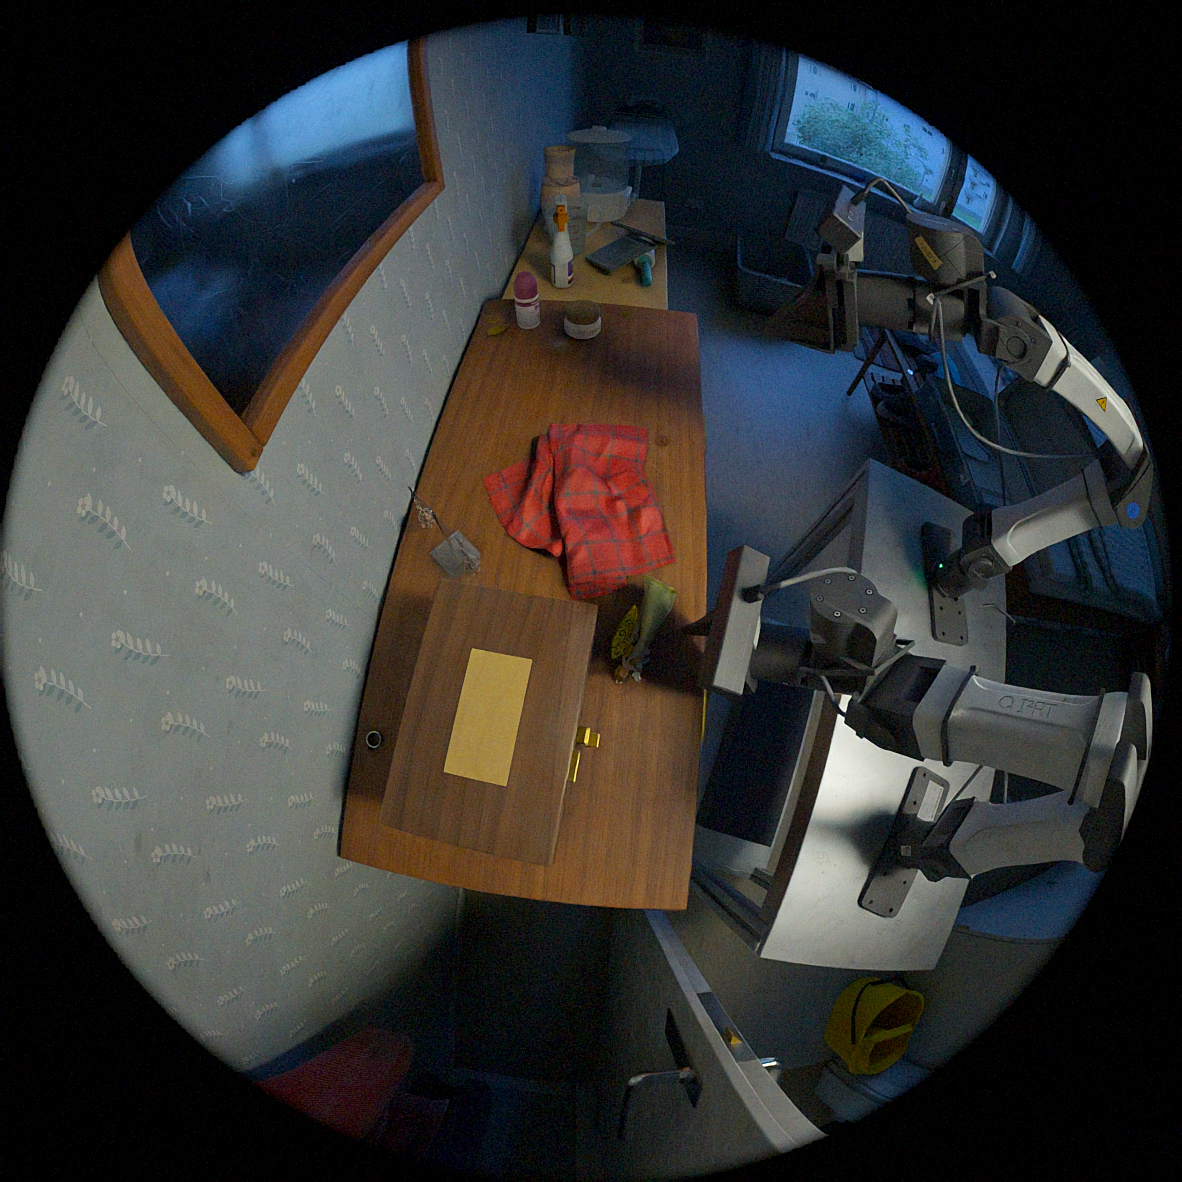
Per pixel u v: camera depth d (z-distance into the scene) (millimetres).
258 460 299
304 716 433
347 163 277
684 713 545
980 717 244
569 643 437
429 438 705
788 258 2129
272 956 317
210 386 227
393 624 579
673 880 475
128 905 149
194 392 214
